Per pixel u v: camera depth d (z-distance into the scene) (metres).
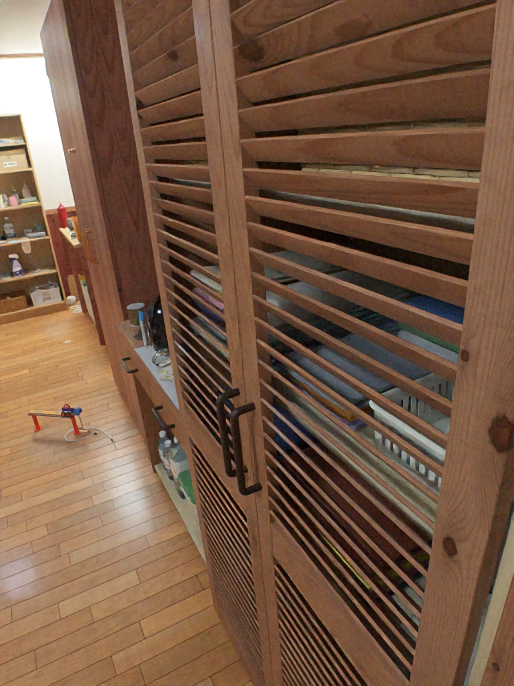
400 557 0.705
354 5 0.323
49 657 1.470
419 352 0.356
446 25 0.263
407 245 0.356
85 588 1.709
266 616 0.958
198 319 1.079
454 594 0.390
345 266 0.435
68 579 1.750
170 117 0.742
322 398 0.661
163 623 1.563
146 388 1.690
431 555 0.406
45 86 4.206
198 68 0.575
